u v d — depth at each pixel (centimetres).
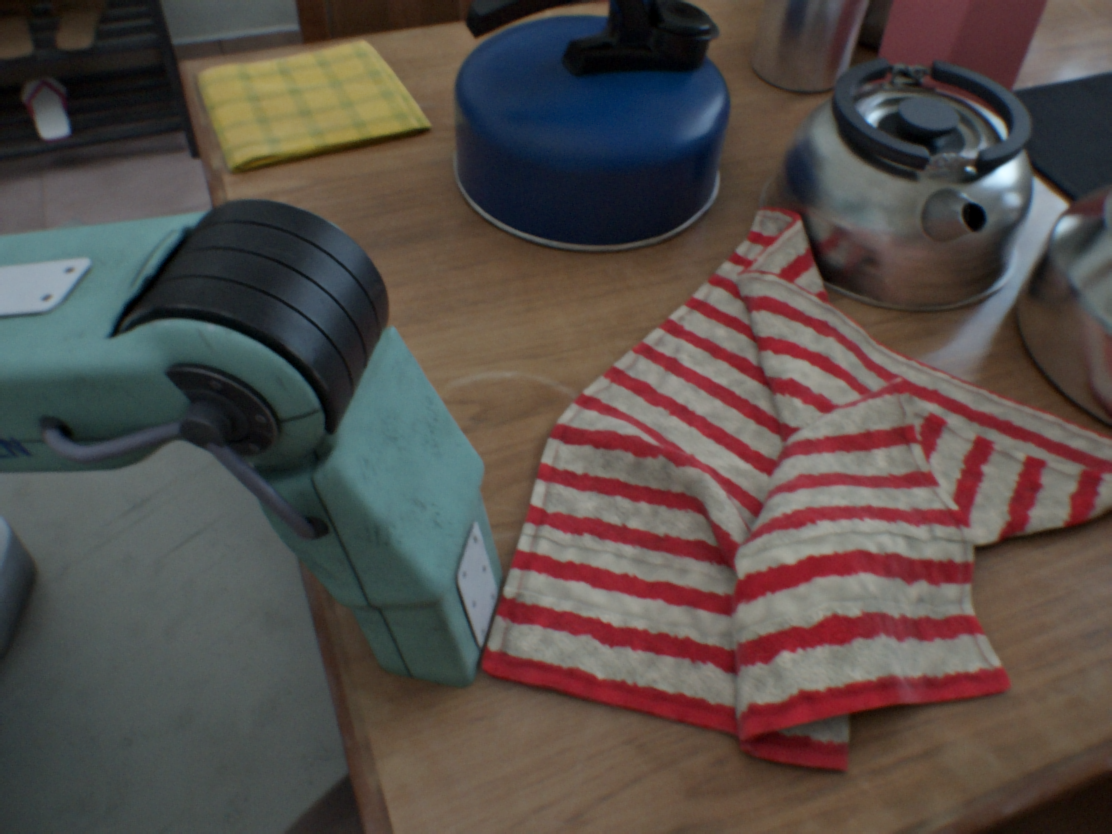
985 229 59.3
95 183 188.6
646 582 47.5
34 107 190.8
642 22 63.1
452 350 58.3
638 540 49.2
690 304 61.4
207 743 56.9
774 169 72.6
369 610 39.8
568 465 52.2
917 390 57.2
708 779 41.6
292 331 29.3
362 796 40.6
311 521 34.7
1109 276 53.6
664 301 62.1
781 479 49.0
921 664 44.8
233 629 61.8
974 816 41.1
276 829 53.8
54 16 184.4
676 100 63.0
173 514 67.5
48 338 31.2
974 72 64.1
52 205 183.5
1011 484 52.0
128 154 195.5
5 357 31.1
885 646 42.5
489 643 44.9
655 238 65.5
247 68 77.8
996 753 42.9
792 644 41.7
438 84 78.6
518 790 40.9
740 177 71.7
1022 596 48.4
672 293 62.6
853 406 52.3
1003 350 60.4
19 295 33.5
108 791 54.8
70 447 31.6
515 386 56.5
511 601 46.5
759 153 73.9
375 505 34.1
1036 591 48.6
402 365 36.7
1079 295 54.6
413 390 37.2
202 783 55.3
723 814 40.6
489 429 54.2
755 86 80.5
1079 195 71.3
